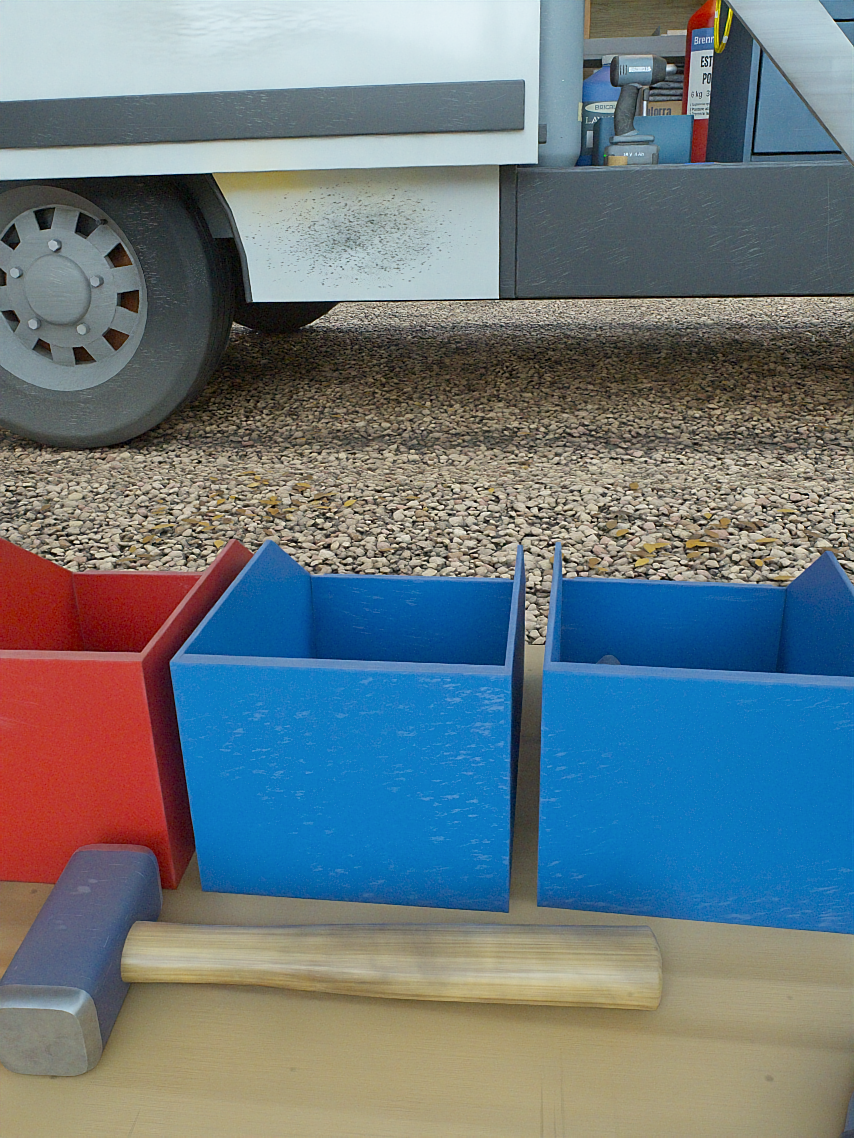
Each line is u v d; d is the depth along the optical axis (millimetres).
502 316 4036
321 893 456
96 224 2053
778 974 407
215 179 1870
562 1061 370
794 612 588
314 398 2619
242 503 1776
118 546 1588
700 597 624
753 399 2481
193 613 487
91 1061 365
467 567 1450
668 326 3684
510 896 456
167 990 408
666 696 397
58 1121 351
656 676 395
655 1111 349
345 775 428
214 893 463
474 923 440
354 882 451
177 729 466
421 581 642
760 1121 344
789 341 3268
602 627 643
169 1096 360
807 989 399
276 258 1914
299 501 1752
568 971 381
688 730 402
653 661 646
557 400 2507
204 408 2544
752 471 1881
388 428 2287
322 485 1860
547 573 1423
